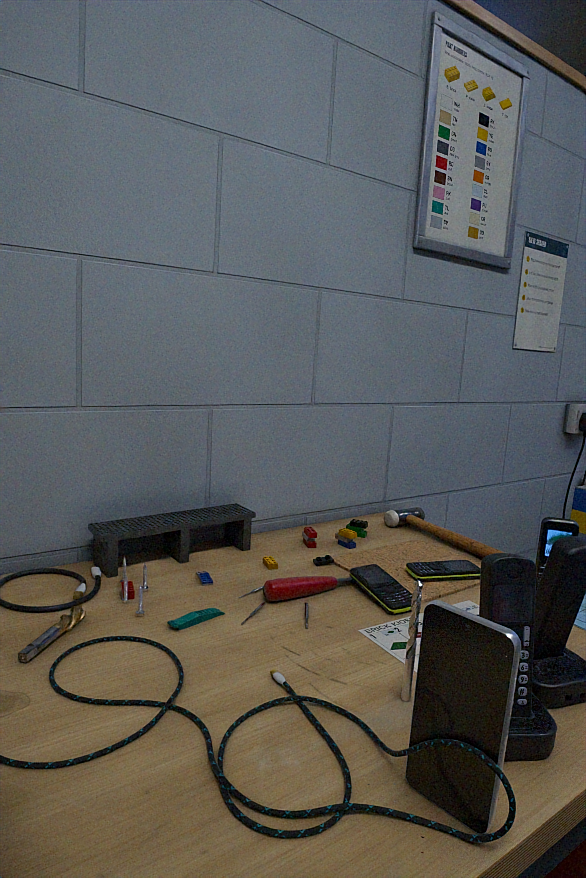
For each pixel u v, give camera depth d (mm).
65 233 803
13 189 755
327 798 448
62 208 795
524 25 3211
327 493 1180
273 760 487
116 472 908
